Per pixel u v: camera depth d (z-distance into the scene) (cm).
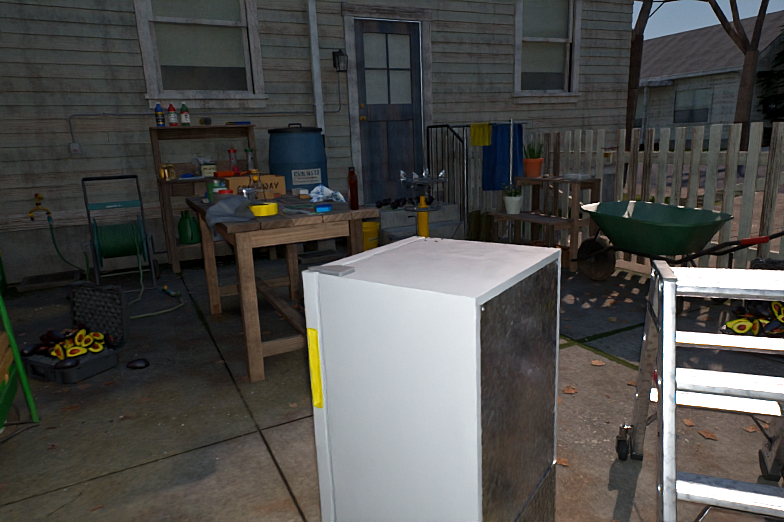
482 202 602.7
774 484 176.2
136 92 501.7
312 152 521.0
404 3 605.4
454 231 581.4
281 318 354.8
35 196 479.1
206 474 192.4
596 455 193.7
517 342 118.2
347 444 127.8
